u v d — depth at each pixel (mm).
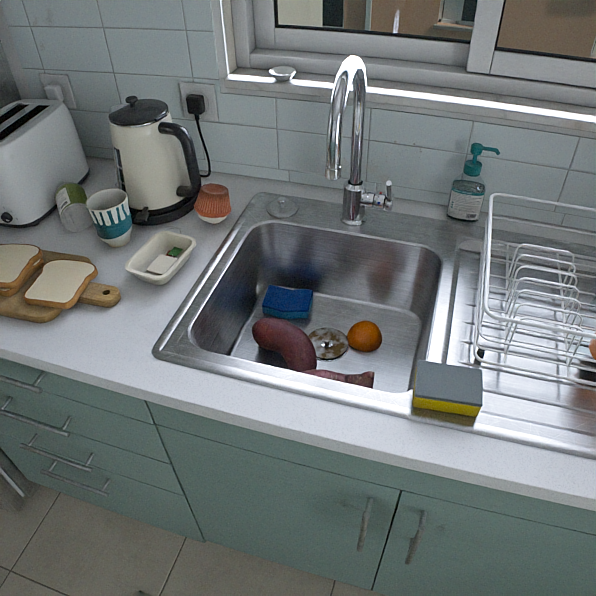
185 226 1064
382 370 996
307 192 1148
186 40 1015
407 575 1078
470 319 862
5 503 1412
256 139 1130
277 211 1079
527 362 791
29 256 935
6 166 974
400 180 1093
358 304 1130
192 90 1079
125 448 1049
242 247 1023
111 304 890
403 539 953
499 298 861
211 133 1152
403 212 1086
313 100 1033
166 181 1032
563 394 744
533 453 672
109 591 1355
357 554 1072
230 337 1028
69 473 1292
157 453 1013
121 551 1438
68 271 920
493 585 990
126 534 1475
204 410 749
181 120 1151
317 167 1133
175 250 988
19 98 1195
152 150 983
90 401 946
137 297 911
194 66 1051
